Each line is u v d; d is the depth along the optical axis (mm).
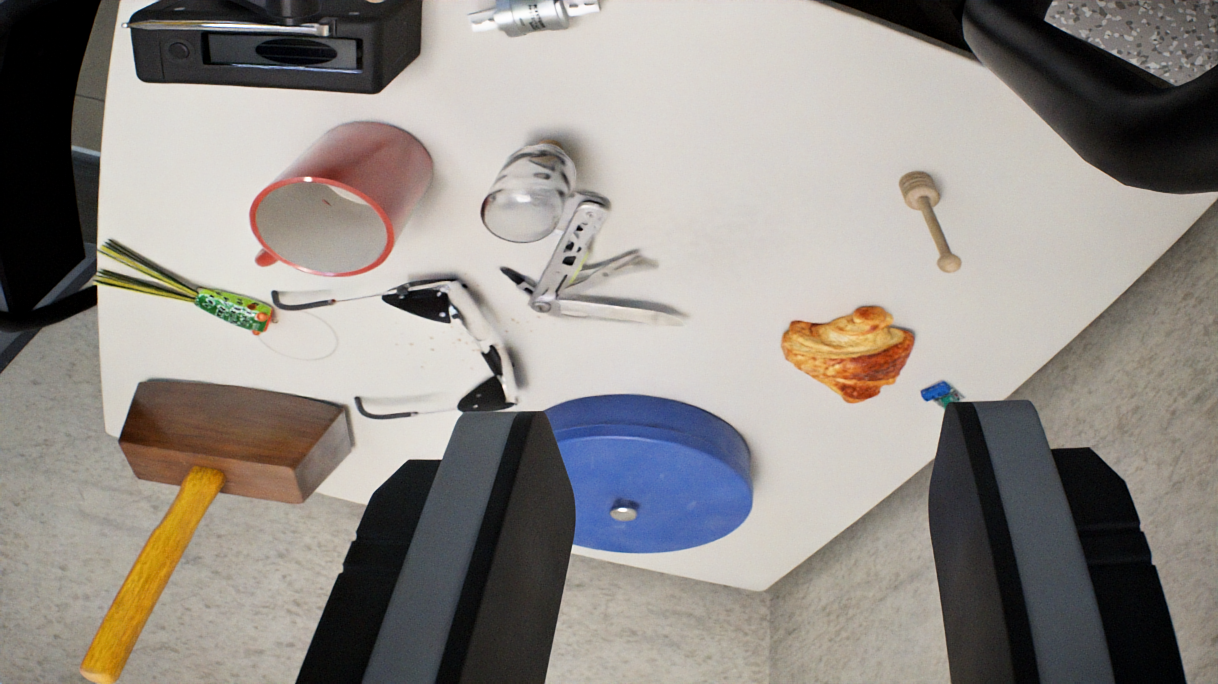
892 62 468
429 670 58
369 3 425
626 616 876
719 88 492
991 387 655
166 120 533
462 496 73
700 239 575
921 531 737
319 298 644
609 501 709
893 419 691
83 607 687
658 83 493
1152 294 578
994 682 57
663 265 594
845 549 846
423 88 506
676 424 670
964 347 626
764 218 558
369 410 738
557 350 664
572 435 660
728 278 598
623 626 865
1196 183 134
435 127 527
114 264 635
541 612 79
